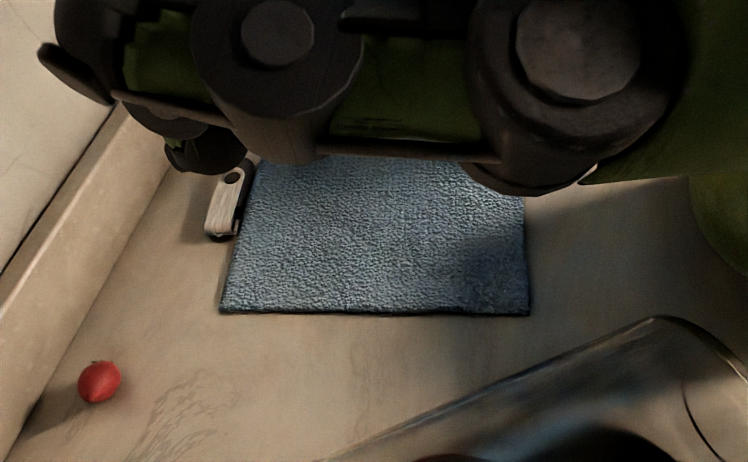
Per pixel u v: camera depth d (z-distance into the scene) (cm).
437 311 36.8
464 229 39.8
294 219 42.8
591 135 6.2
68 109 40.9
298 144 7.2
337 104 6.6
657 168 7.1
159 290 41.3
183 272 41.9
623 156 6.8
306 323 37.8
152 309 40.4
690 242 36.8
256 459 33.2
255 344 37.5
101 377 35.3
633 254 37.0
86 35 6.5
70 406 37.0
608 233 38.2
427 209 41.3
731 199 29.2
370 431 33.1
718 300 34.3
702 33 6.2
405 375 34.7
